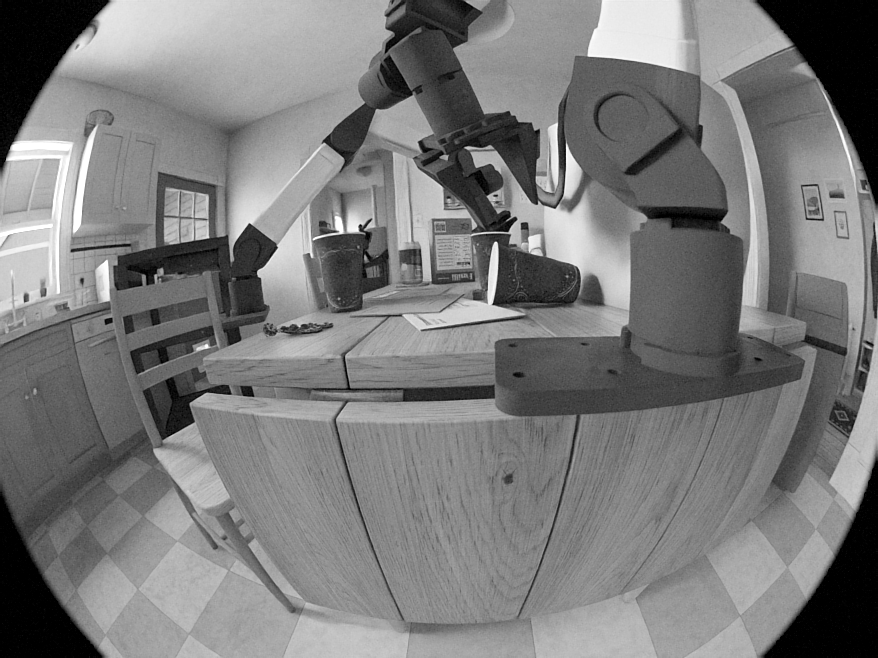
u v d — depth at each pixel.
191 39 0.636
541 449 0.156
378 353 0.184
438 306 0.337
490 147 2.160
